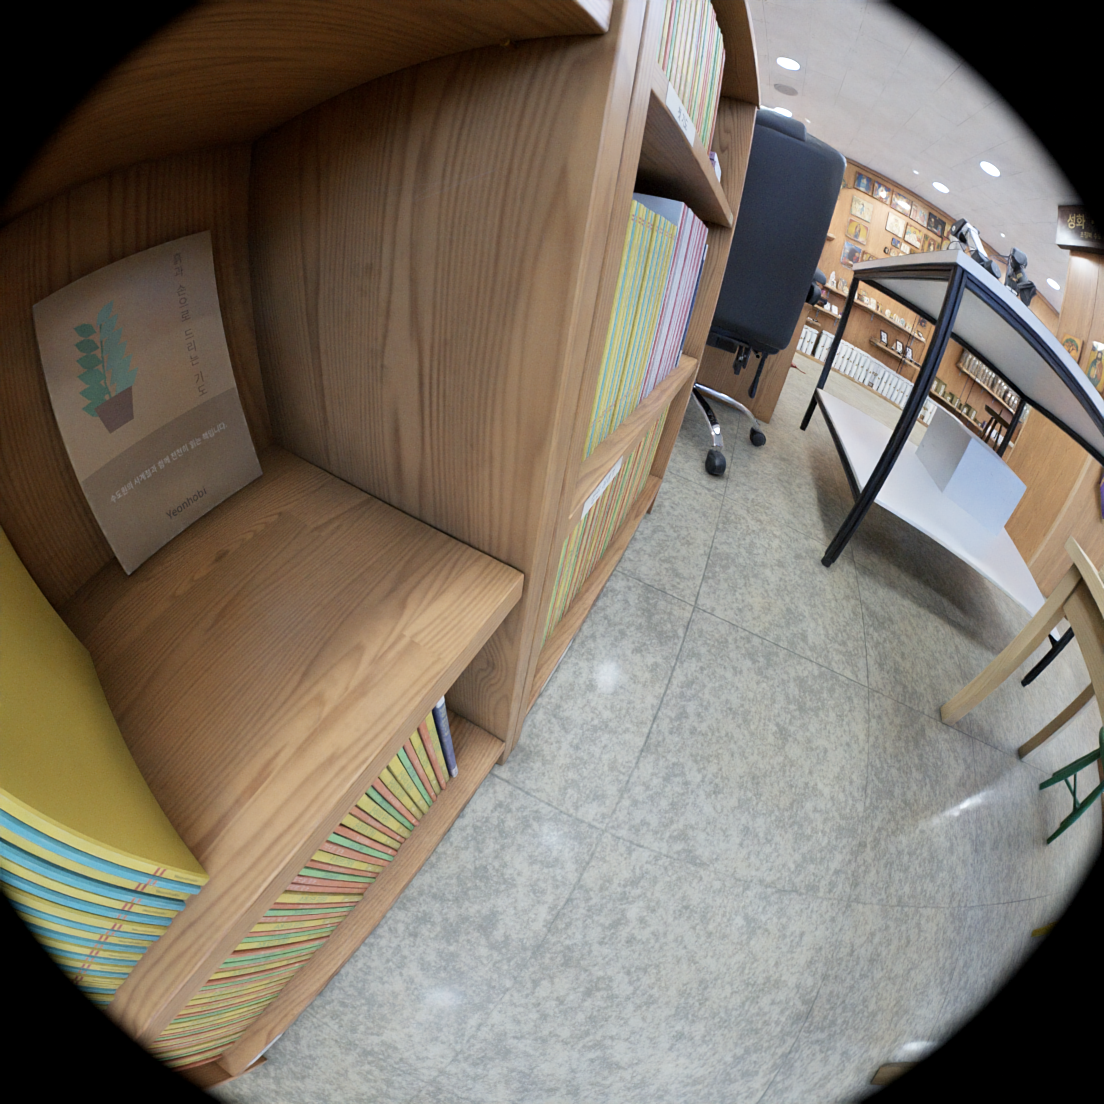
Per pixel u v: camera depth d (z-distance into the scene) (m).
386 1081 0.116
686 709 0.583
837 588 0.837
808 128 1.867
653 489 0.834
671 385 0.527
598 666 0.629
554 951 0.308
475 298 0.155
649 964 0.292
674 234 0.298
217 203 0.145
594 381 0.195
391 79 0.091
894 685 0.625
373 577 0.219
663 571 0.806
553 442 0.182
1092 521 0.624
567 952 0.308
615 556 0.670
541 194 0.115
